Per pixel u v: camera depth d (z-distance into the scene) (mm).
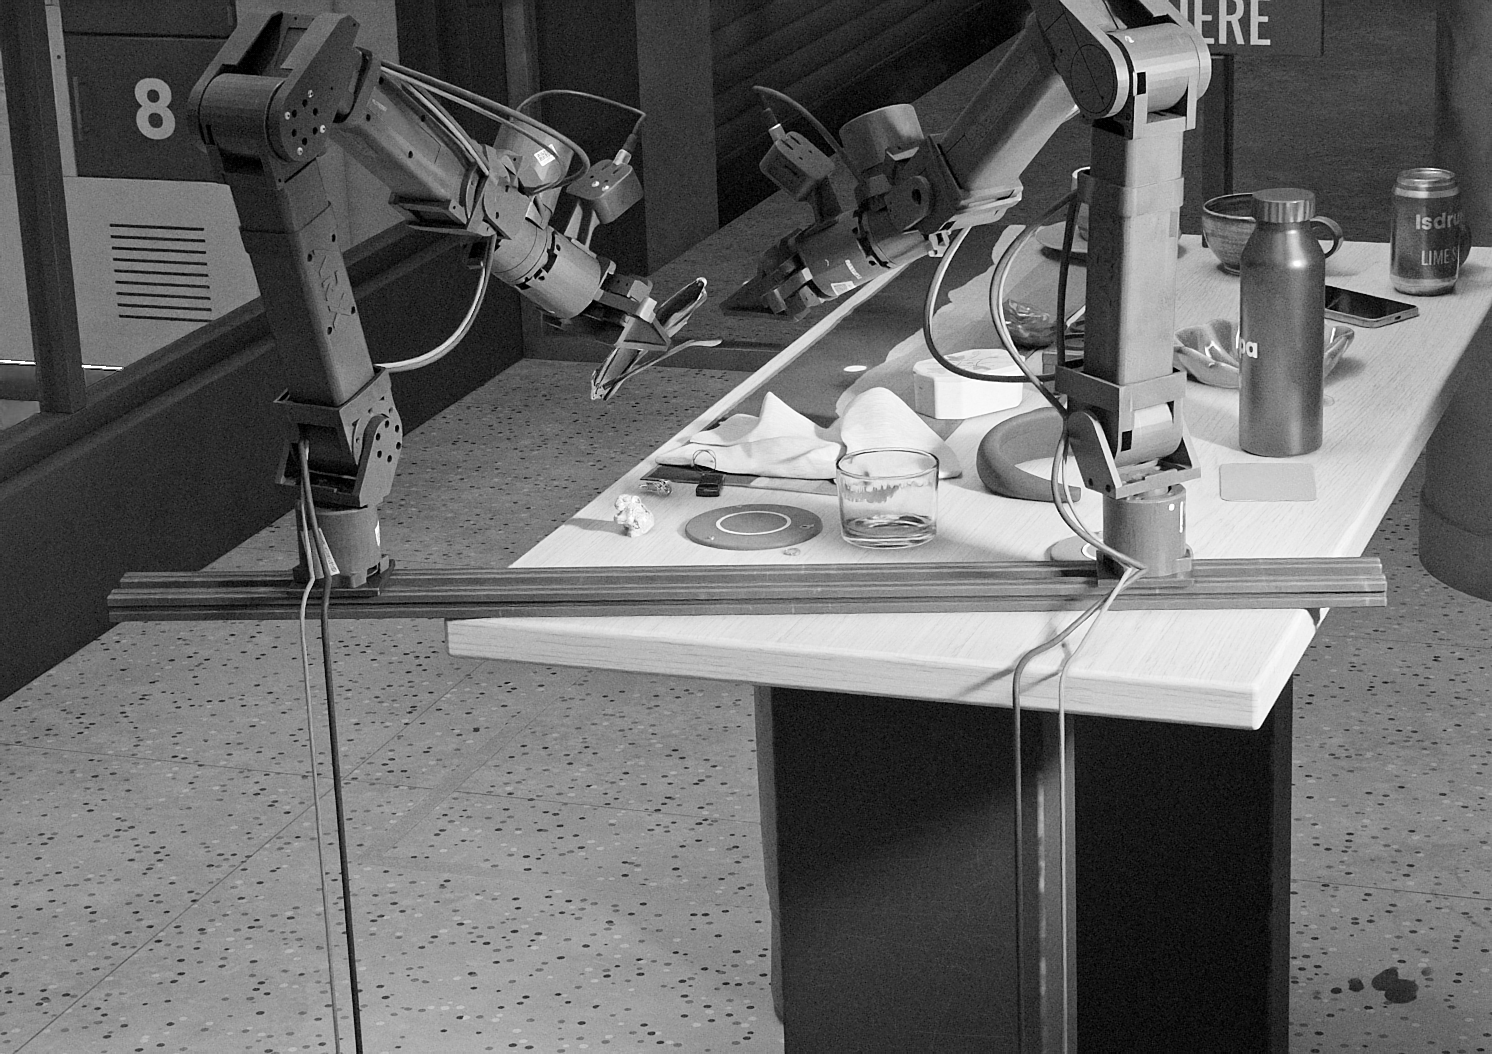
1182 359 3103
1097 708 2433
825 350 3263
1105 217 2469
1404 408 3008
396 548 5806
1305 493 2788
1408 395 3045
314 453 2579
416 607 2588
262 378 5888
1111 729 3579
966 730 2653
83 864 4586
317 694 5159
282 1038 4070
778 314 2769
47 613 5287
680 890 4426
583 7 7085
